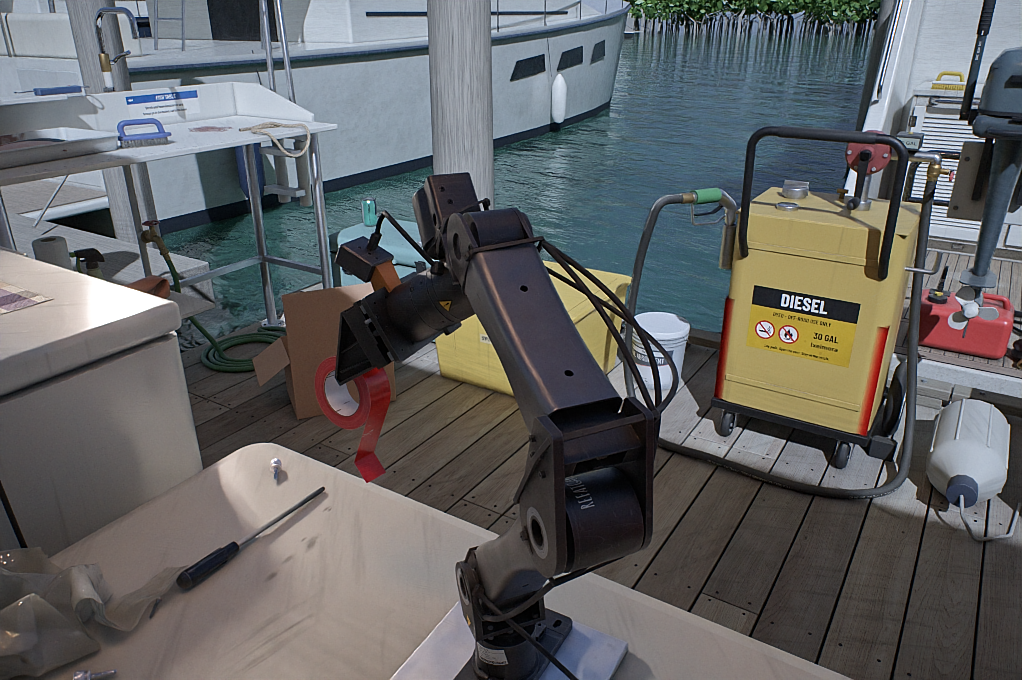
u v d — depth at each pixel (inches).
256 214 125.30
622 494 21.17
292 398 104.26
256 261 127.44
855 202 83.02
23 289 51.68
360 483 45.63
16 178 77.64
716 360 119.82
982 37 101.79
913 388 89.74
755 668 32.70
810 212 86.81
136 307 48.67
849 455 94.14
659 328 108.13
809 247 84.30
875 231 80.08
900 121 185.77
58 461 45.08
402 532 41.30
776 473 90.52
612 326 22.27
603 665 32.33
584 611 35.84
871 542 78.75
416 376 114.67
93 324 46.04
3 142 90.65
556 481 19.60
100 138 89.73
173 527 41.90
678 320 110.91
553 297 23.53
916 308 87.75
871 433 90.69
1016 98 93.46
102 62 104.74
